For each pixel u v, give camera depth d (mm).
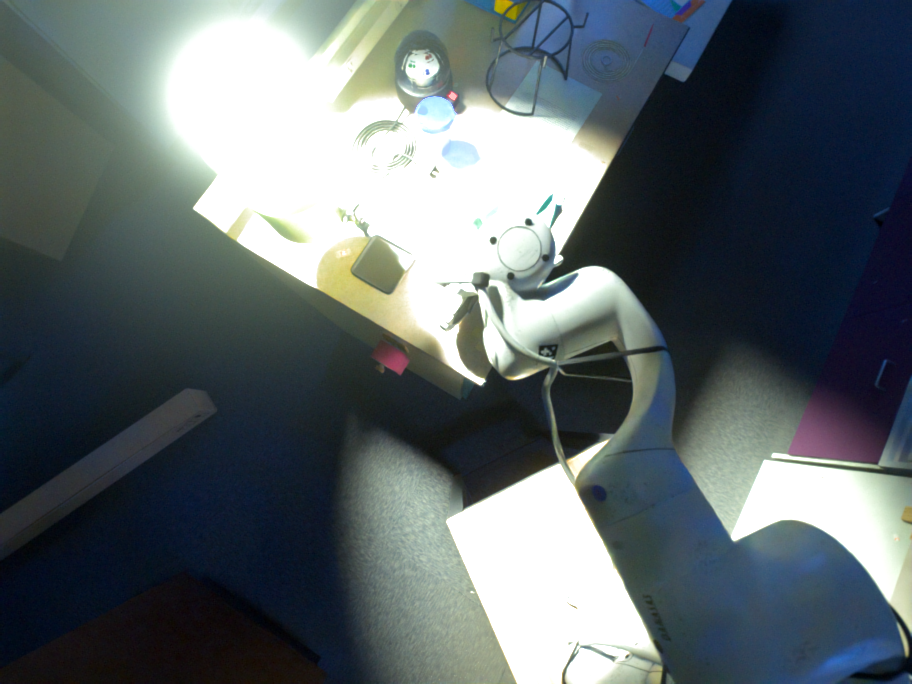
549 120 866
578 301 349
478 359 764
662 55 897
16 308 1740
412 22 923
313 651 1464
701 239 1771
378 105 879
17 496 1584
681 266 1747
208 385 1664
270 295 1740
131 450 1503
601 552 828
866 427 1259
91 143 1790
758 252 1756
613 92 879
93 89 1509
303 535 1544
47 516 1471
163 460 1606
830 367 1523
